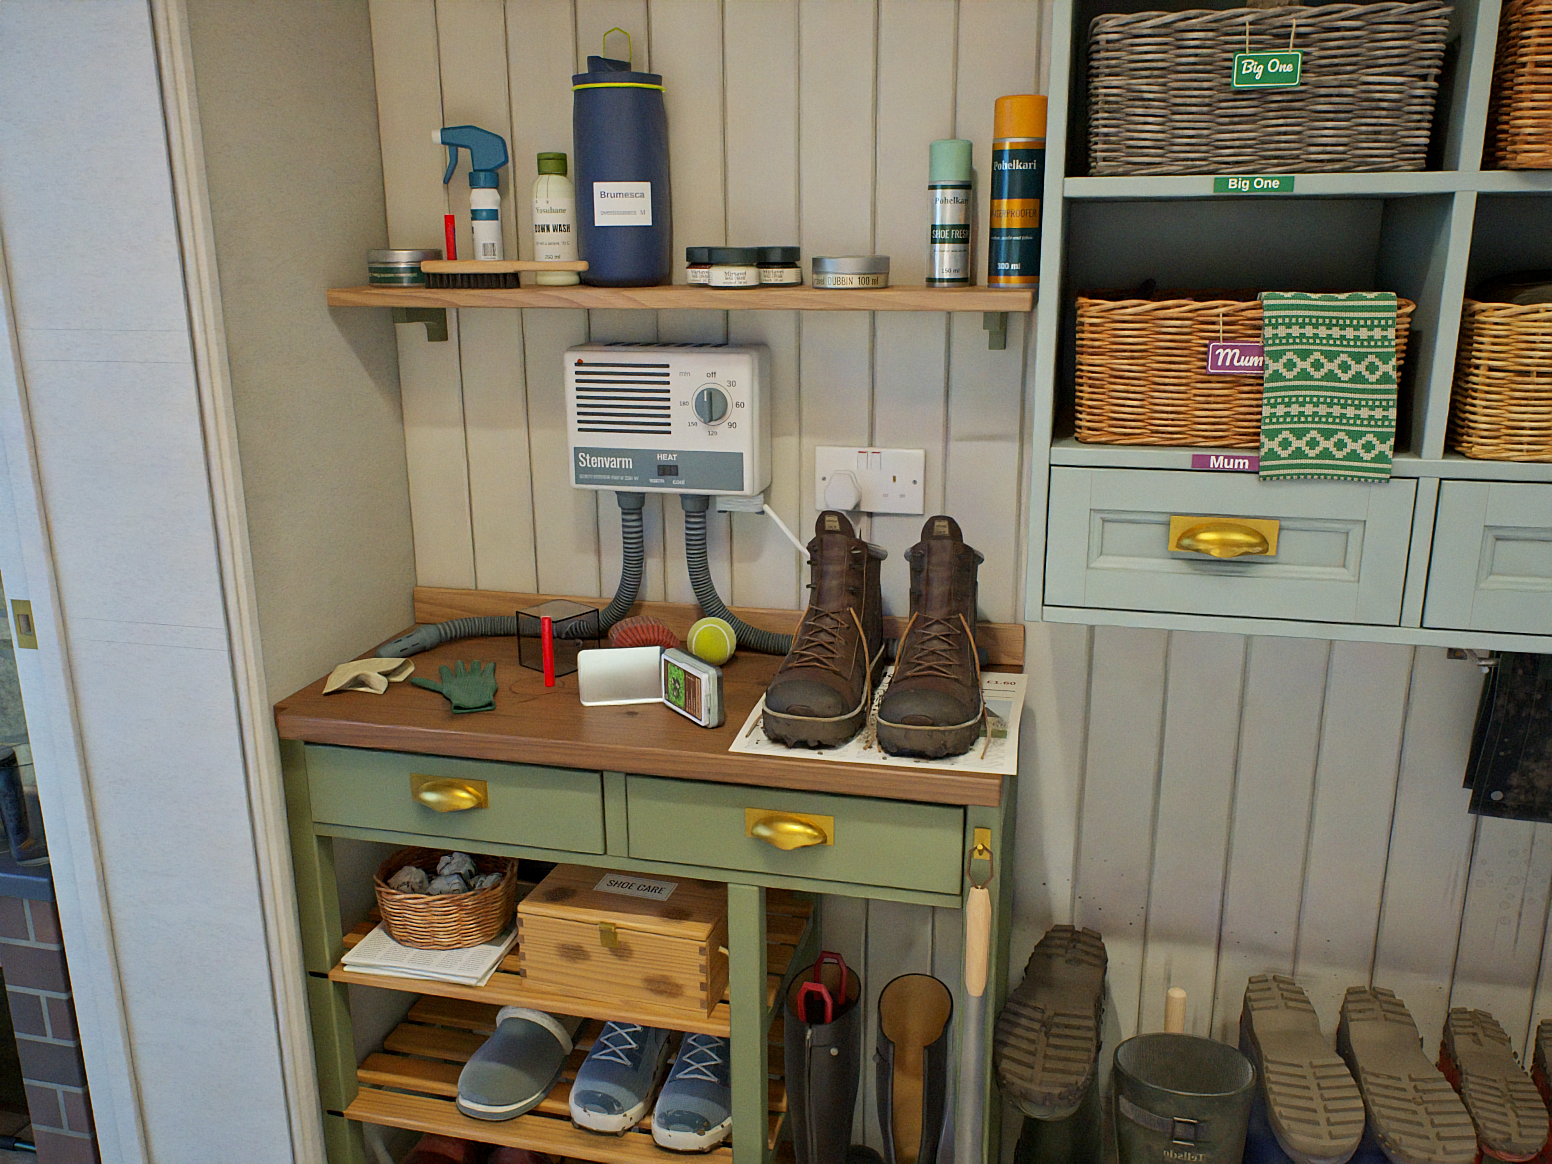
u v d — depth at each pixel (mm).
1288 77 1175
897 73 1572
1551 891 1643
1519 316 1175
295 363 1604
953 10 1539
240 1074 1675
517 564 1871
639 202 1577
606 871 1696
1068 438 1363
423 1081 1796
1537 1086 1591
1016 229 1495
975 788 1368
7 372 1466
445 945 1694
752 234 1665
